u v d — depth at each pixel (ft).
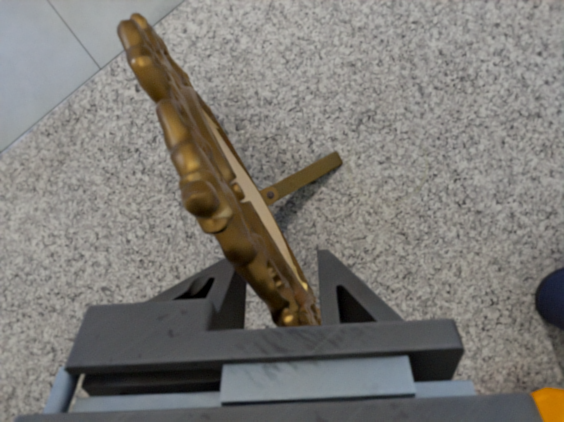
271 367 0.295
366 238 1.086
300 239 1.092
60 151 1.103
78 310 1.123
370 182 1.079
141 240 1.107
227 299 0.391
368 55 1.063
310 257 1.094
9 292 1.127
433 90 1.062
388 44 1.060
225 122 1.084
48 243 1.117
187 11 1.073
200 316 0.320
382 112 1.069
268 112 1.079
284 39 1.068
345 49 1.064
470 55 1.054
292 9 1.064
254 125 1.082
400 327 0.300
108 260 1.113
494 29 1.049
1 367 1.139
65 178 1.106
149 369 0.303
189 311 0.324
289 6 1.063
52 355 1.132
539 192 1.065
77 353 0.306
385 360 0.291
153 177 1.098
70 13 4.023
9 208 1.115
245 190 0.681
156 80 0.405
